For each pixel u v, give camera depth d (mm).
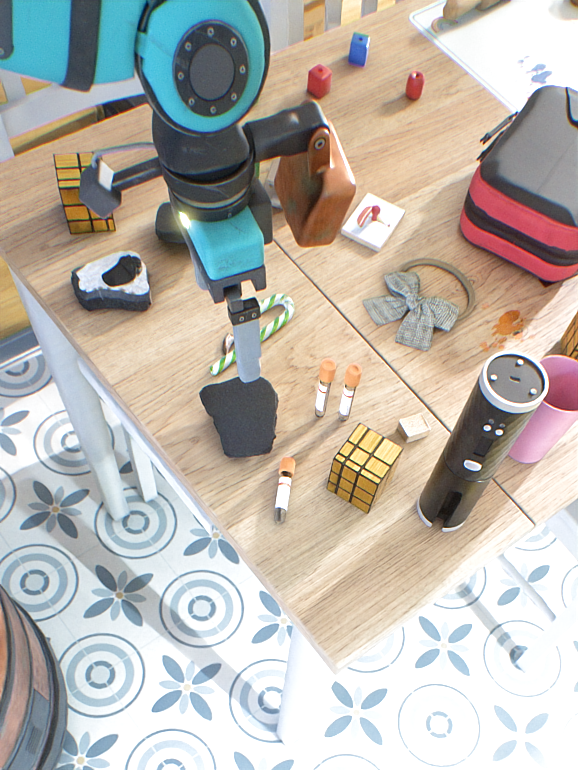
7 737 1010
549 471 768
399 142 912
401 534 723
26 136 1854
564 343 816
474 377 800
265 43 394
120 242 809
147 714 1388
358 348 795
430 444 763
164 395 747
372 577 703
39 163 835
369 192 877
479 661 1501
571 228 784
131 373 752
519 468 765
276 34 1045
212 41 374
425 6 1010
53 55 365
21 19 347
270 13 1016
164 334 773
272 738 1399
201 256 501
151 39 370
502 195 793
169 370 758
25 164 832
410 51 974
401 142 913
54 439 1566
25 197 815
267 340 785
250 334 549
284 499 706
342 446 682
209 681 1423
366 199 862
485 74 972
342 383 777
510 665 1506
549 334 833
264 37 391
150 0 357
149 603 1464
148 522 1524
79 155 768
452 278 845
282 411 757
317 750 1401
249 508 714
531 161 804
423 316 803
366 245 845
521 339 826
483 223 827
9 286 1691
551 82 982
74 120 1892
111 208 486
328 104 922
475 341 817
